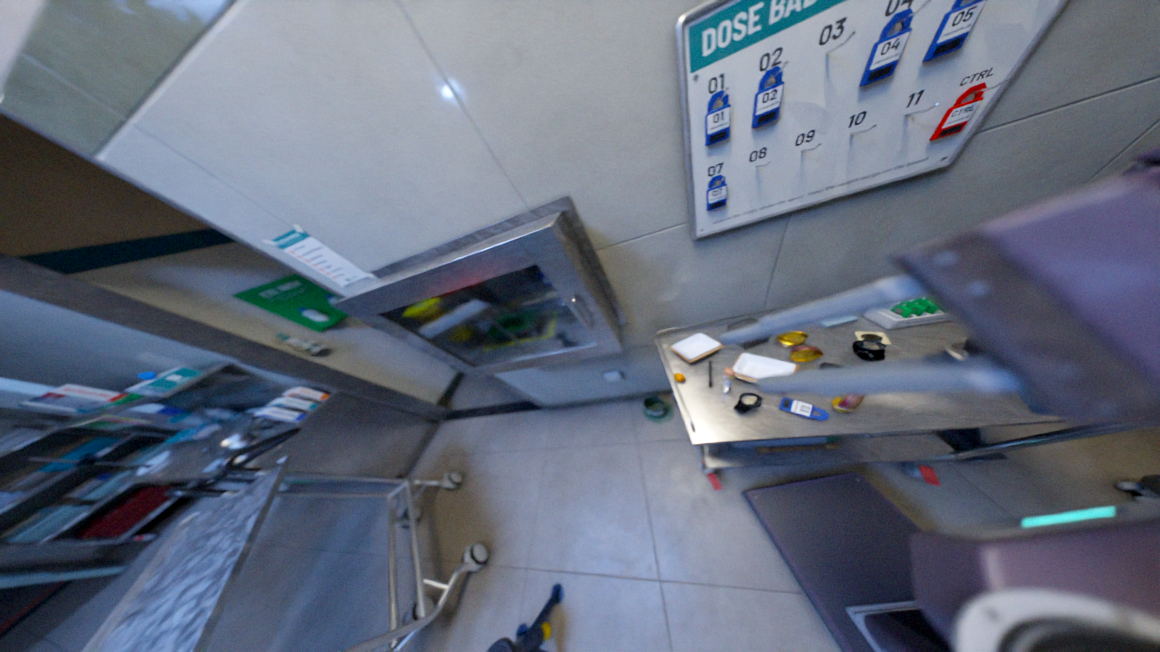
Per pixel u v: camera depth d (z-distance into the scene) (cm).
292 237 58.3
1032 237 8.1
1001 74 35.3
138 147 43.5
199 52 34.3
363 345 168.6
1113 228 7.2
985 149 43.8
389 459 152.5
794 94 37.1
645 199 51.1
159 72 35.9
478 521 121.3
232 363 112.1
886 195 50.4
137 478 132.0
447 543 117.7
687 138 41.4
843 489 73.4
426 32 32.9
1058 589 12.3
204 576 59.2
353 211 53.2
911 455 73.5
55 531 167.5
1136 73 36.0
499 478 136.9
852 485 73.4
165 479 119.7
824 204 52.0
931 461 77.7
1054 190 49.7
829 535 66.9
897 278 11.5
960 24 31.0
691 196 49.2
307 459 120.3
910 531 63.0
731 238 58.7
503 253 42.2
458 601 98.1
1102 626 11.3
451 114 39.8
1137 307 7.3
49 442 194.0
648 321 85.9
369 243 59.8
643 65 35.4
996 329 9.2
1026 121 40.6
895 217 54.4
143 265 101.9
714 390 59.6
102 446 191.4
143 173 47.0
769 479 96.9
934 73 35.2
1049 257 8.0
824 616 57.8
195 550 67.3
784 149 42.9
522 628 85.7
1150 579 11.8
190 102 38.6
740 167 45.2
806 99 37.5
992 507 73.8
